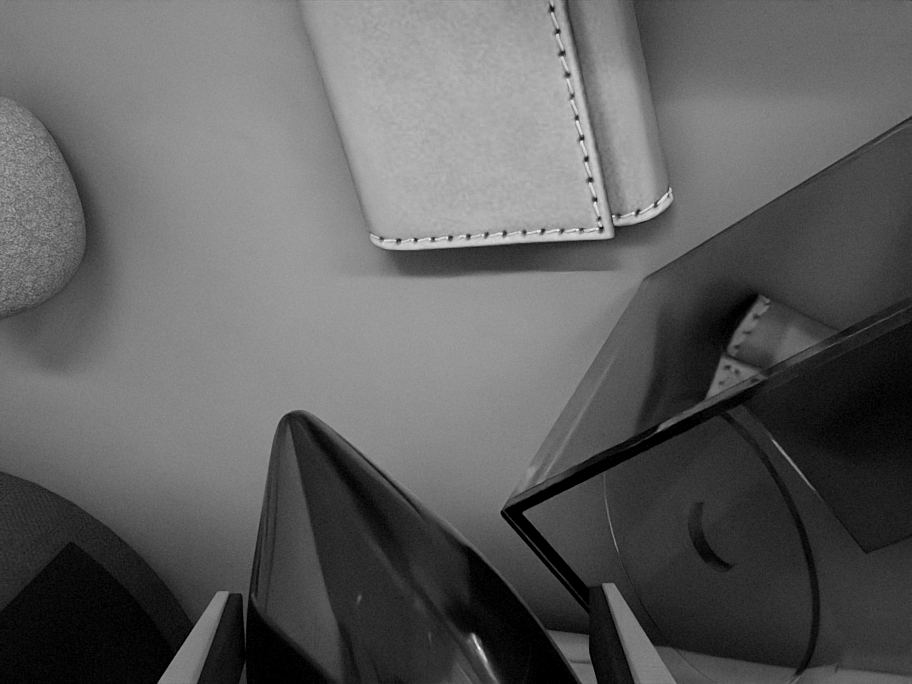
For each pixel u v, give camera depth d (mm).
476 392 296
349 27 243
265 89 275
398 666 172
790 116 230
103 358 344
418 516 186
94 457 369
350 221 285
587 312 271
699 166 243
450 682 172
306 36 264
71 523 379
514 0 226
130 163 303
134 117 295
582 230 244
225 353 324
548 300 274
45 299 297
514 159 242
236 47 273
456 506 318
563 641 314
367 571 177
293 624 178
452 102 241
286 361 316
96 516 384
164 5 275
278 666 179
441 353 294
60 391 360
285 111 276
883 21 215
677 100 238
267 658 181
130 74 289
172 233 309
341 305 299
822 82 225
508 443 300
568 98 231
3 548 367
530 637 183
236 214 298
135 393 347
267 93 276
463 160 247
